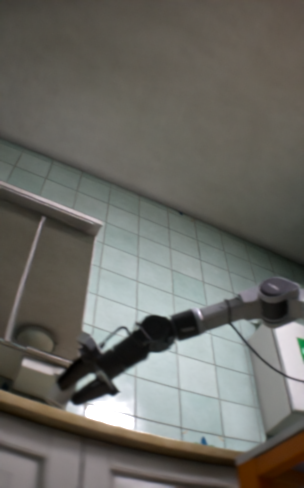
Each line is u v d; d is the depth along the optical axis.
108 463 0.623
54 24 1.762
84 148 2.116
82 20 1.759
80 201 1.969
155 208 2.228
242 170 2.194
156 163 2.169
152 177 2.212
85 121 2.037
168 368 1.462
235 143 2.111
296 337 1.640
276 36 1.803
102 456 0.628
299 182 2.232
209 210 2.324
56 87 1.936
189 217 2.321
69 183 2.039
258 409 1.492
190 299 1.804
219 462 0.707
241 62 1.881
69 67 1.884
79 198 1.984
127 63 1.883
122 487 0.604
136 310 1.612
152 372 1.417
